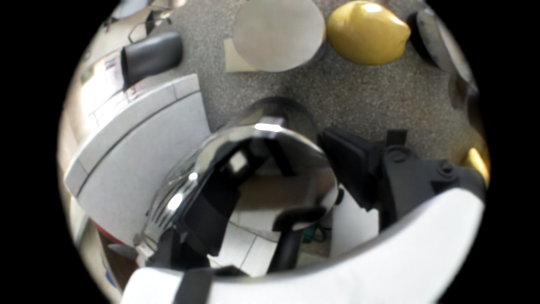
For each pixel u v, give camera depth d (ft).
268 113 0.173
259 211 0.218
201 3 0.279
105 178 0.208
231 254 1.100
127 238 0.279
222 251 1.112
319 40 0.195
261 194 0.191
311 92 0.473
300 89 0.482
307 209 0.200
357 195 0.166
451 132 0.204
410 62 0.208
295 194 0.183
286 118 0.167
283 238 0.364
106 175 0.213
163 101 0.420
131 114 0.291
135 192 0.361
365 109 0.419
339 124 0.507
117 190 0.267
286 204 0.198
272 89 0.524
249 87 0.554
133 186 0.351
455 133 0.183
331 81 0.414
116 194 0.260
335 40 0.223
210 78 0.585
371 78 0.337
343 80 0.392
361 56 0.207
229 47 0.428
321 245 1.149
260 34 0.223
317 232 1.232
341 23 0.165
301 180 0.167
